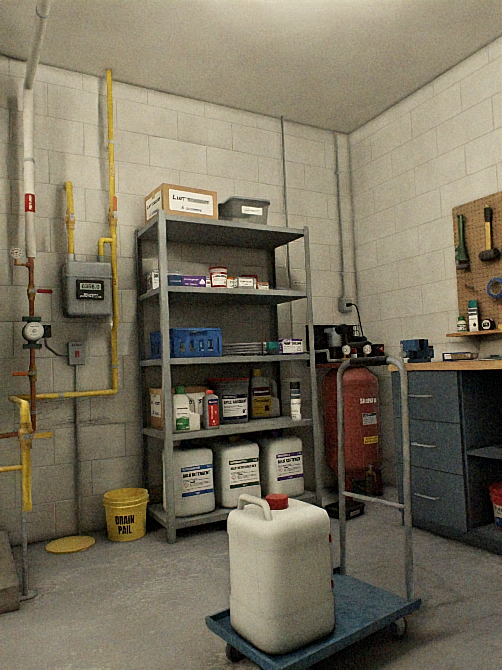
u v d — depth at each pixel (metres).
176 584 2.172
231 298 3.172
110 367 3.057
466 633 1.693
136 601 2.028
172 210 2.950
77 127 3.069
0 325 2.792
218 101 3.498
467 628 1.724
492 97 2.965
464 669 1.498
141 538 2.786
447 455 2.521
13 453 2.778
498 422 2.576
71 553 2.599
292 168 3.812
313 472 3.707
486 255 2.906
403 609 1.609
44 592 2.147
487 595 1.955
